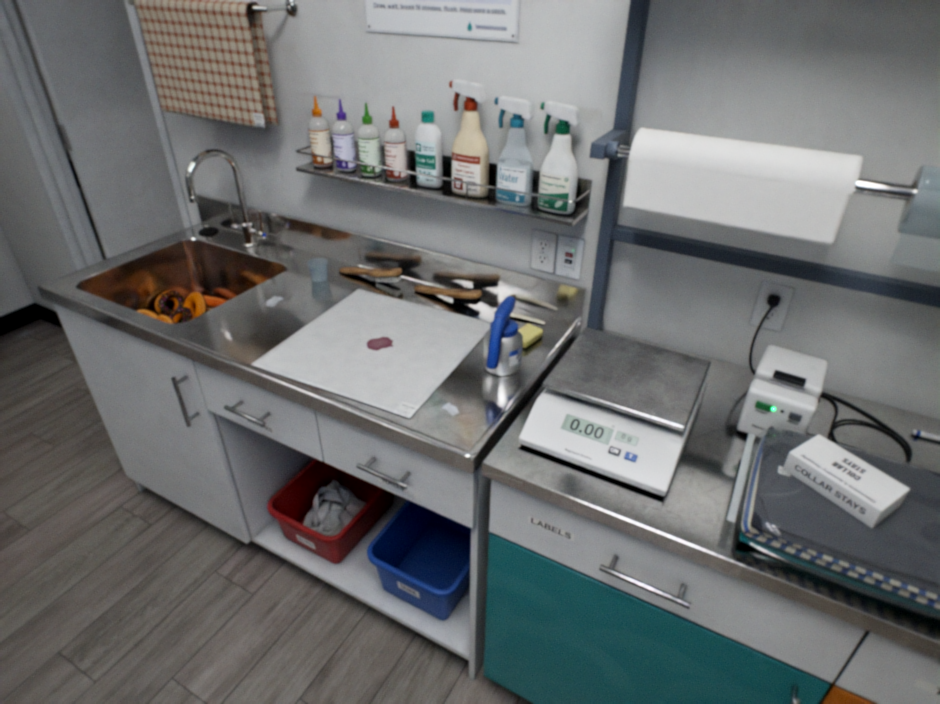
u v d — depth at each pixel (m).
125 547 2.077
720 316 1.439
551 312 1.653
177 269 2.102
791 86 1.149
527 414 1.299
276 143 1.873
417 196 1.706
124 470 2.214
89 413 2.687
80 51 2.599
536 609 1.354
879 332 1.282
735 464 1.176
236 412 1.507
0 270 3.147
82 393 2.810
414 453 1.297
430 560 1.915
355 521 1.850
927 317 1.224
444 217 1.695
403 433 1.250
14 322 3.275
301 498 2.034
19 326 3.301
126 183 2.943
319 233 1.948
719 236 1.350
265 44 1.615
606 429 1.170
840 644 0.981
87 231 2.885
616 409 1.171
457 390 1.370
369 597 1.806
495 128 1.490
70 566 2.009
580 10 1.267
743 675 1.128
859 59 1.079
